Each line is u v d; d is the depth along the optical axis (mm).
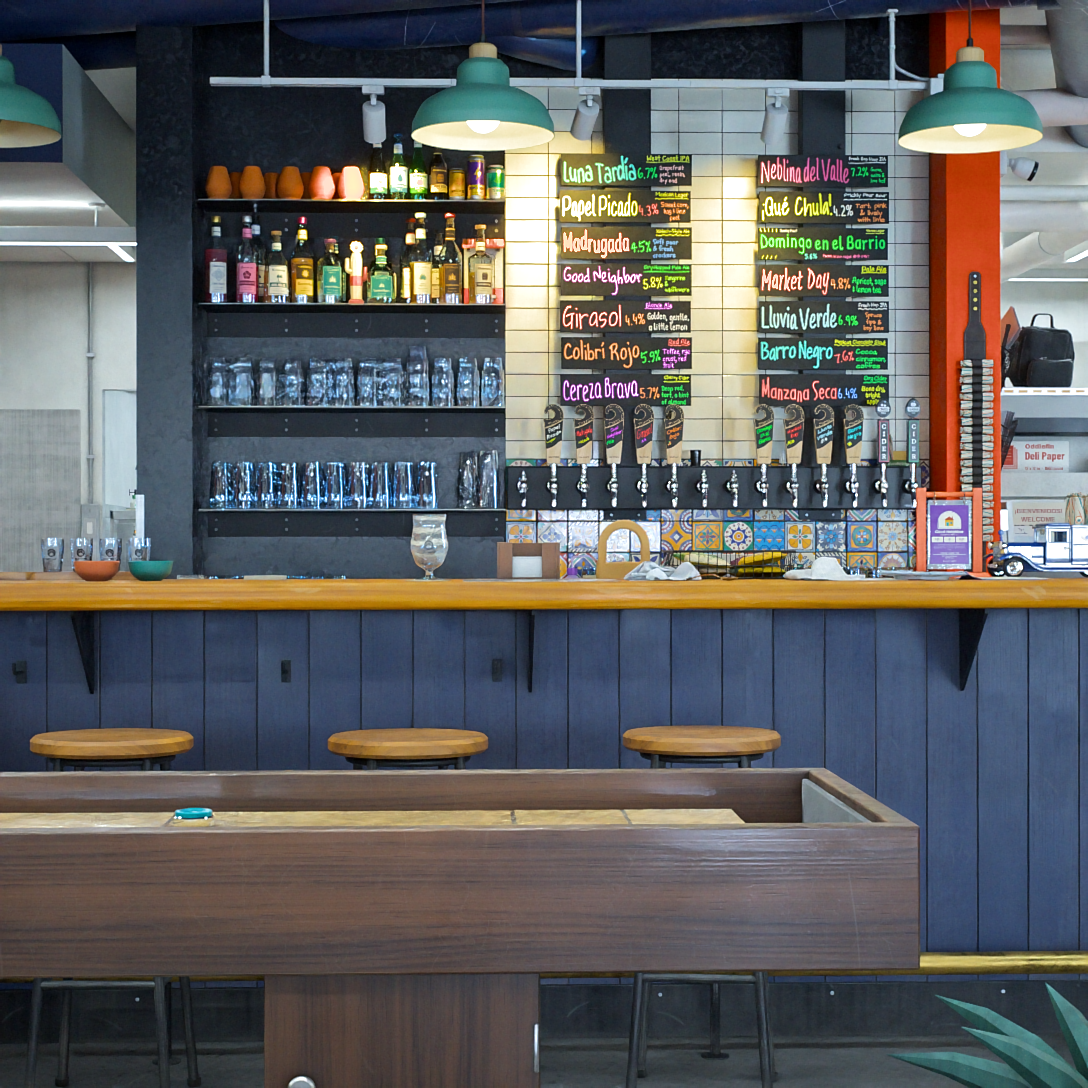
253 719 4696
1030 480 7731
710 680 4735
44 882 2259
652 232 7041
